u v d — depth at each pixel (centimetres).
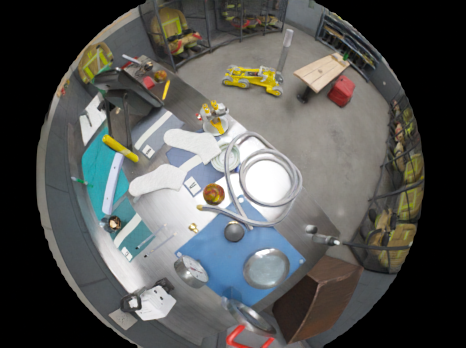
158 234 47.6
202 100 58.4
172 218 48.8
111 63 112.6
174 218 48.8
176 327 34.7
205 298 42.3
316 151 148.4
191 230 44.2
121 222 48.1
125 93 37.1
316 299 57.3
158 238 47.3
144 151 53.9
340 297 55.0
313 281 66.6
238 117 156.8
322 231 46.9
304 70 120.6
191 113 57.0
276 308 103.9
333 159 146.5
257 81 157.1
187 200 50.1
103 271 33.1
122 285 35.9
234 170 50.9
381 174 130.6
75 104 72.6
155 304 25.2
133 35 102.4
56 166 33.2
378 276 65.8
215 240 42.6
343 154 147.8
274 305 111.7
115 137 56.1
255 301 37.6
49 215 17.1
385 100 182.2
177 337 29.0
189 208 49.5
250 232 42.9
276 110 158.9
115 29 58.6
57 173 33.0
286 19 215.5
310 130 153.7
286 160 50.9
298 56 187.0
